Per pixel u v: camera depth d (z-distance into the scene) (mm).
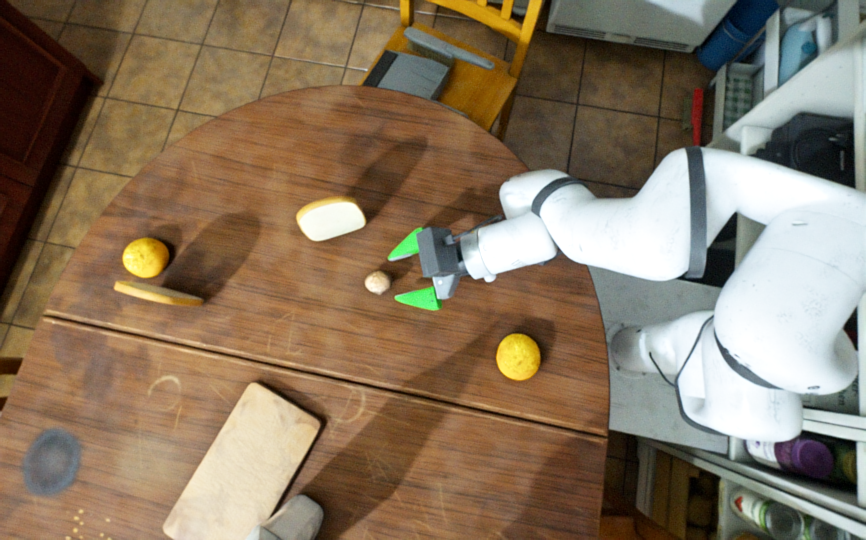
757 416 452
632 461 1328
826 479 922
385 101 796
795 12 1282
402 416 667
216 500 635
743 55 1533
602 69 1648
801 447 802
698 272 376
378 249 731
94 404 687
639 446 1324
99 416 682
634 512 926
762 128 1116
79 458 669
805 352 311
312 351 695
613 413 844
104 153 1635
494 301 704
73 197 1596
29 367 704
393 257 684
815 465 795
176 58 1723
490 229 588
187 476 657
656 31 1525
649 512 1212
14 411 689
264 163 775
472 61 1078
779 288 323
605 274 908
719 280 1355
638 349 741
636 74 1638
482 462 648
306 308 711
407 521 633
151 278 732
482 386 673
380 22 1731
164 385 690
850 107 990
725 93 1530
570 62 1660
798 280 319
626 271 421
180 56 1725
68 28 1774
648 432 834
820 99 985
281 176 768
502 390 671
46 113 1486
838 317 313
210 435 670
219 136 791
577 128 1594
